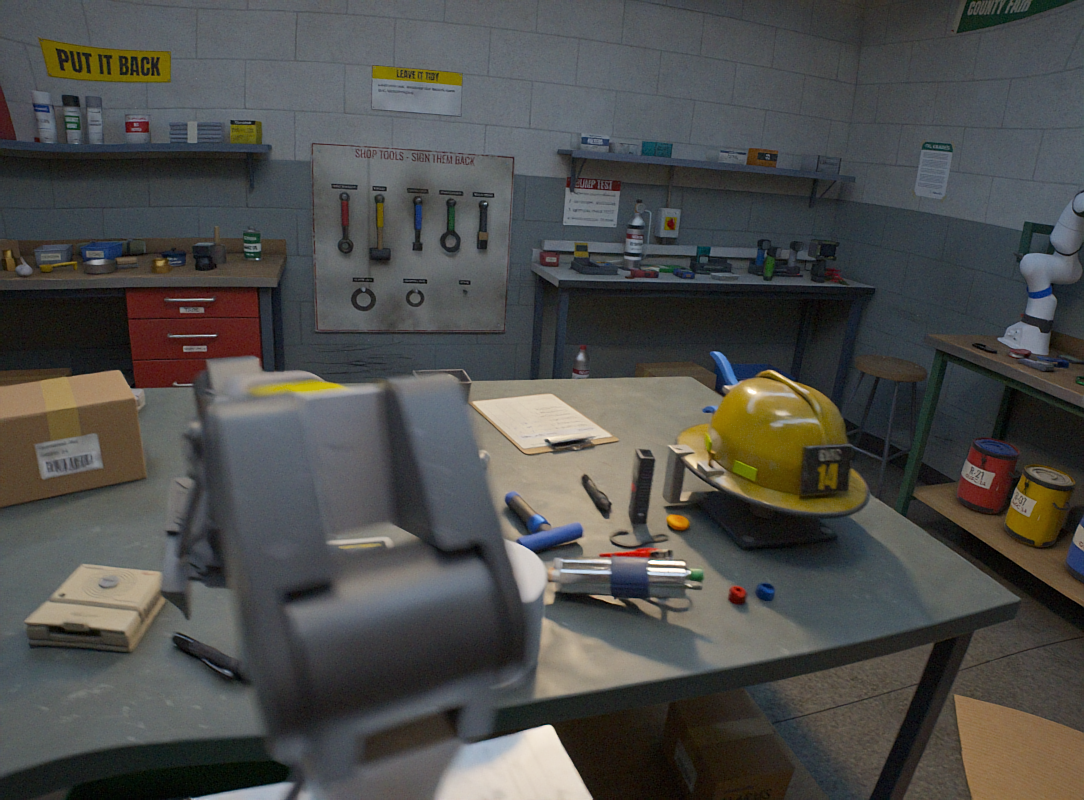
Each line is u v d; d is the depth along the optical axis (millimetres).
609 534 1079
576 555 1015
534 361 3682
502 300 3558
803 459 991
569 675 776
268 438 224
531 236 3512
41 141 2596
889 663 2071
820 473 1000
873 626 898
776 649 844
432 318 3483
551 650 814
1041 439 2744
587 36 3258
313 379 415
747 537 1074
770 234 3914
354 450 269
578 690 755
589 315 3756
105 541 937
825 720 1830
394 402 260
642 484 1088
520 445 1375
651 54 3374
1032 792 1604
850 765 1669
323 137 3077
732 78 3536
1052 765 1686
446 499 242
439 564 236
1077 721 1849
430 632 221
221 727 652
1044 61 2644
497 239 3443
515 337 3673
